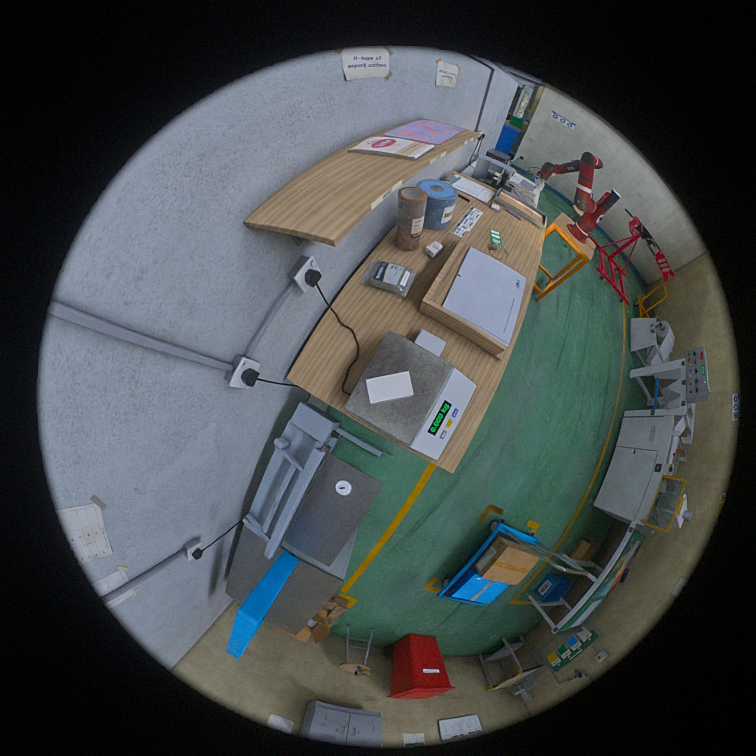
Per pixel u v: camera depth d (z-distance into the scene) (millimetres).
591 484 1586
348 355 769
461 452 744
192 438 426
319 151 252
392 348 664
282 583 614
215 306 338
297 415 775
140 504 238
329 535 813
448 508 1596
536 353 1686
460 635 1448
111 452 155
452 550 1564
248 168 172
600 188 1029
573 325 1711
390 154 269
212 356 401
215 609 770
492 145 1068
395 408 651
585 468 1603
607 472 1513
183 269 213
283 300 525
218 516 678
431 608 1505
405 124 301
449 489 1608
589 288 1755
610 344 1702
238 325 438
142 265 126
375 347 771
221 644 528
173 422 340
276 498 712
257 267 386
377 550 1568
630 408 1644
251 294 422
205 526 583
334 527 816
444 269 699
